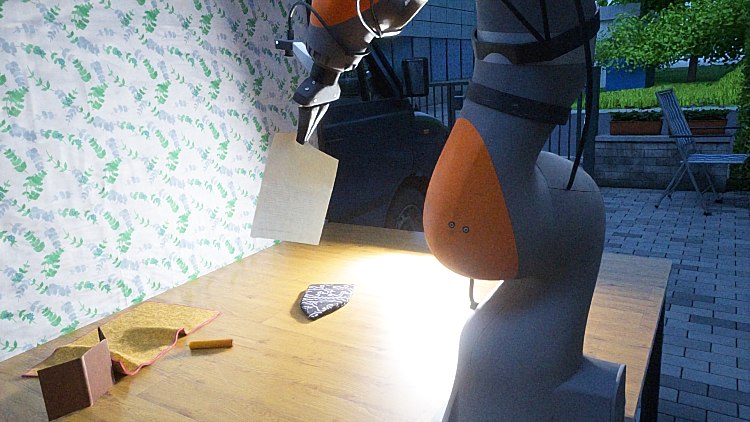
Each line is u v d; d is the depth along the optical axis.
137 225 1.548
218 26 1.737
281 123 2.022
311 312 1.399
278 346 1.259
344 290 1.520
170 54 1.595
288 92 2.041
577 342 0.714
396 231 2.112
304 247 1.985
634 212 4.890
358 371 1.131
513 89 0.605
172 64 1.604
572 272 0.692
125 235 1.519
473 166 0.634
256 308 1.478
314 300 1.466
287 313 1.433
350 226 2.223
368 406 1.010
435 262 1.744
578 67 0.598
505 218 0.637
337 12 0.856
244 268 1.801
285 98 2.030
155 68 1.557
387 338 1.264
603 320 1.288
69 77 1.357
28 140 1.289
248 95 1.870
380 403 1.017
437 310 1.394
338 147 2.768
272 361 1.194
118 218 1.497
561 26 0.573
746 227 4.288
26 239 1.303
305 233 1.103
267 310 1.460
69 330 1.408
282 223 1.077
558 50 0.575
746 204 4.924
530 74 0.594
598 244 0.694
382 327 1.320
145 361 1.218
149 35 1.533
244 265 1.831
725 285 3.252
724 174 5.339
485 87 0.626
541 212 0.642
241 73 1.835
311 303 1.447
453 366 1.128
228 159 1.815
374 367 1.143
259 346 1.265
